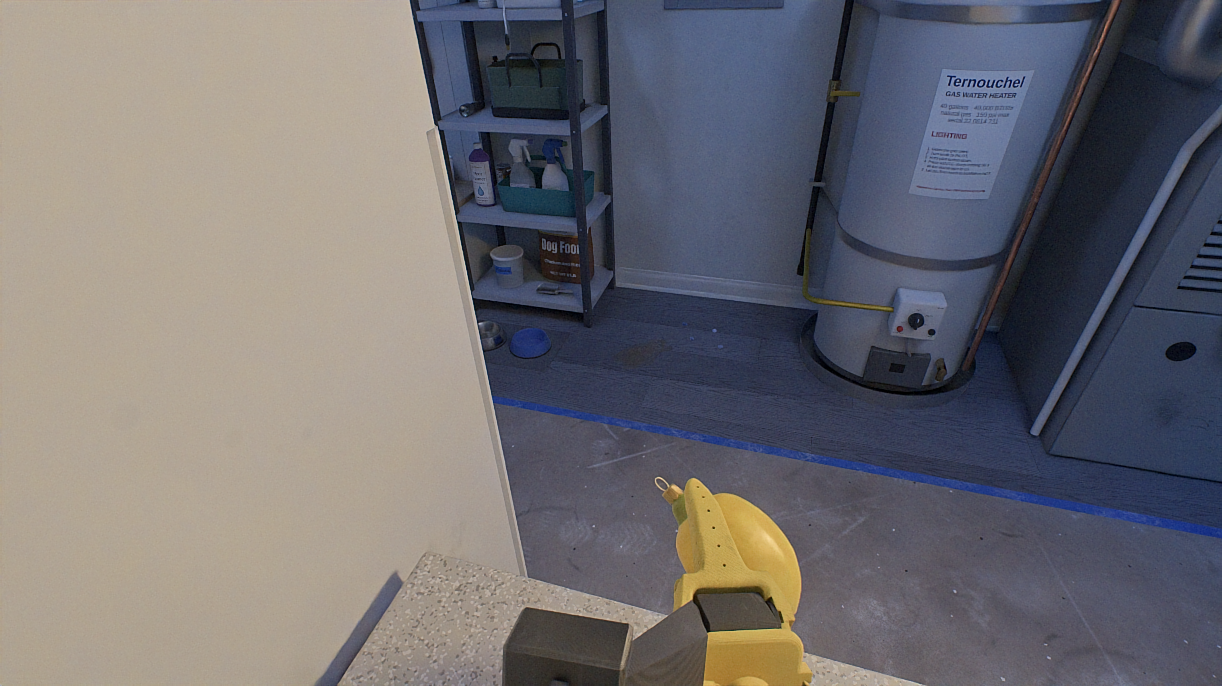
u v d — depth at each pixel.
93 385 0.244
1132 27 1.629
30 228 0.216
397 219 0.421
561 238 2.435
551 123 2.009
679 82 2.146
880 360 1.895
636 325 2.427
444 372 0.514
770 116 2.118
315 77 0.332
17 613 0.230
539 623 0.202
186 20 0.259
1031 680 1.220
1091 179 1.727
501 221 2.257
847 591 1.402
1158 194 1.350
